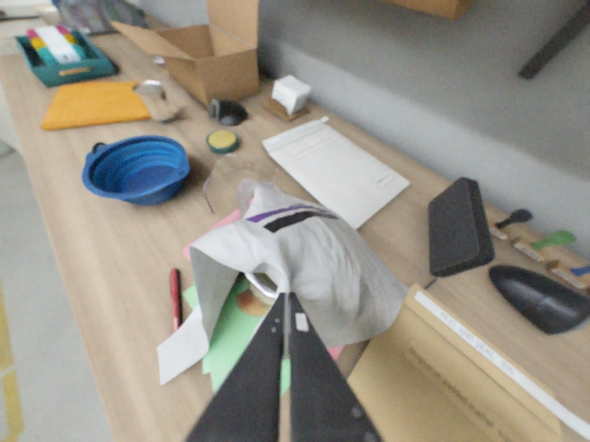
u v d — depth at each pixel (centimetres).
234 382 6.2
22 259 112.6
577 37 26.9
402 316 27.7
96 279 28.7
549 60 27.8
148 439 20.4
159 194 34.4
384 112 51.5
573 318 26.6
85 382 85.6
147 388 22.6
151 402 21.9
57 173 39.3
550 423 22.8
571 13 26.3
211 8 60.4
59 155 42.2
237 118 53.5
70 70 55.8
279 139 49.5
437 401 22.5
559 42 26.4
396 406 22.0
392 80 46.0
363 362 24.5
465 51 35.2
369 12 42.1
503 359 26.0
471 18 32.6
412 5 28.1
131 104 53.3
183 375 23.5
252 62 56.8
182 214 36.2
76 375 86.7
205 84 51.8
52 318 97.8
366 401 22.1
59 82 57.4
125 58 72.6
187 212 36.6
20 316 97.2
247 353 7.5
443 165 48.1
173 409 21.8
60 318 98.1
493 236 39.1
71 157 42.1
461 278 33.4
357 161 45.8
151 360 24.0
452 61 37.1
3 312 97.5
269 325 9.4
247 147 48.8
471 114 39.2
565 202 36.5
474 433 21.3
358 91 53.4
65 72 55.3
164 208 36.7
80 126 48.0
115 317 26.2
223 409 5.4
